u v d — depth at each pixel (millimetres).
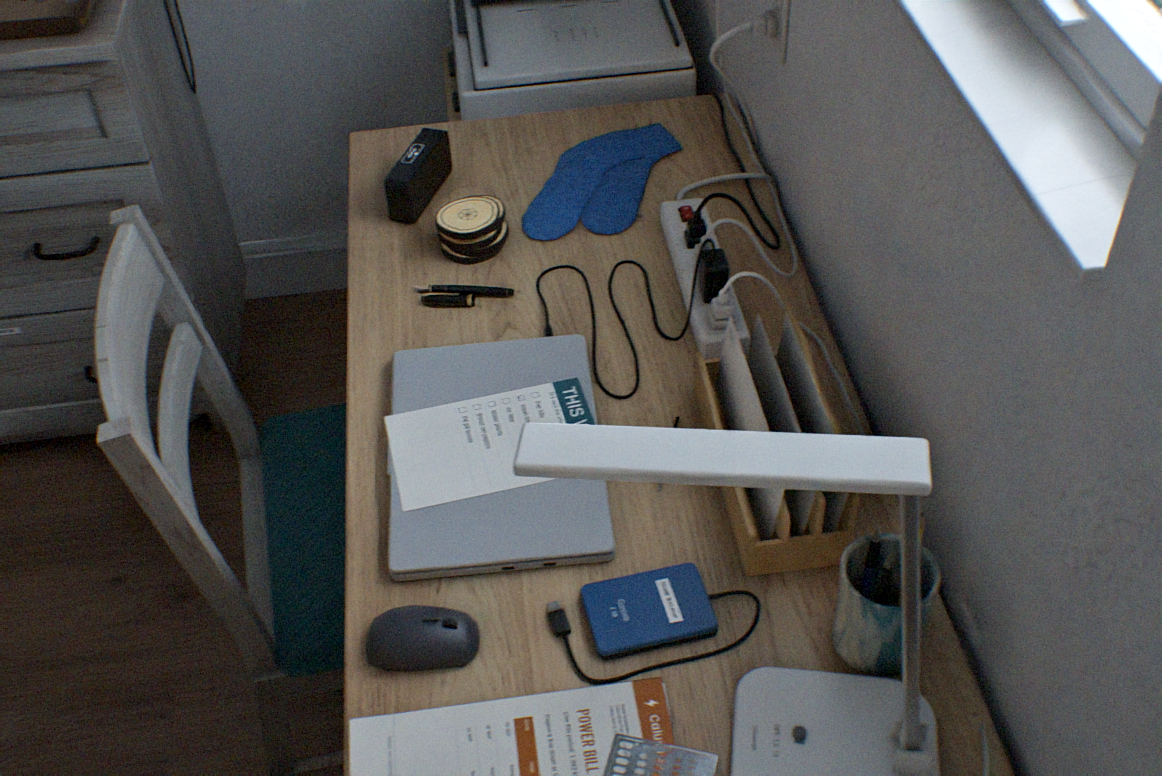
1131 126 933
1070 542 937
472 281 1566
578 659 1160
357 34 2383
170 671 2069
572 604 1205
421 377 1417
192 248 2220
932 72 1102
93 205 2044
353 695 1144
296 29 2362
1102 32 969
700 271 1452
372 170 1753
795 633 1169
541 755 1088
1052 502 960
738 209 1647
